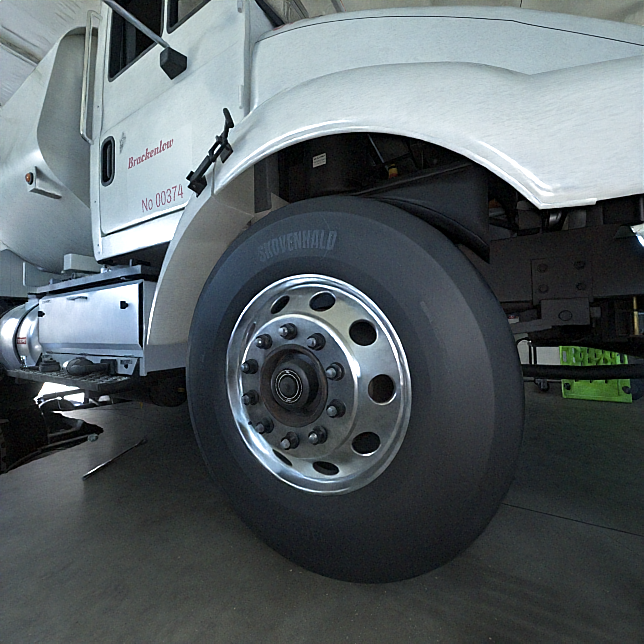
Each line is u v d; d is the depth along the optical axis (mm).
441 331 620
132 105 1480
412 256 655
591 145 488
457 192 834
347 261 734
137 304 1274
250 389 850
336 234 746
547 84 546
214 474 963
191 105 1236
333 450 723
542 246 1138
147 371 1299
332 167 1108
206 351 981
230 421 945
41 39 3985
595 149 486
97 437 1831
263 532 857
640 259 1004
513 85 565
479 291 604
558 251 1113
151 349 1315
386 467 696
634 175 463
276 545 837
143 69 1445
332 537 739
